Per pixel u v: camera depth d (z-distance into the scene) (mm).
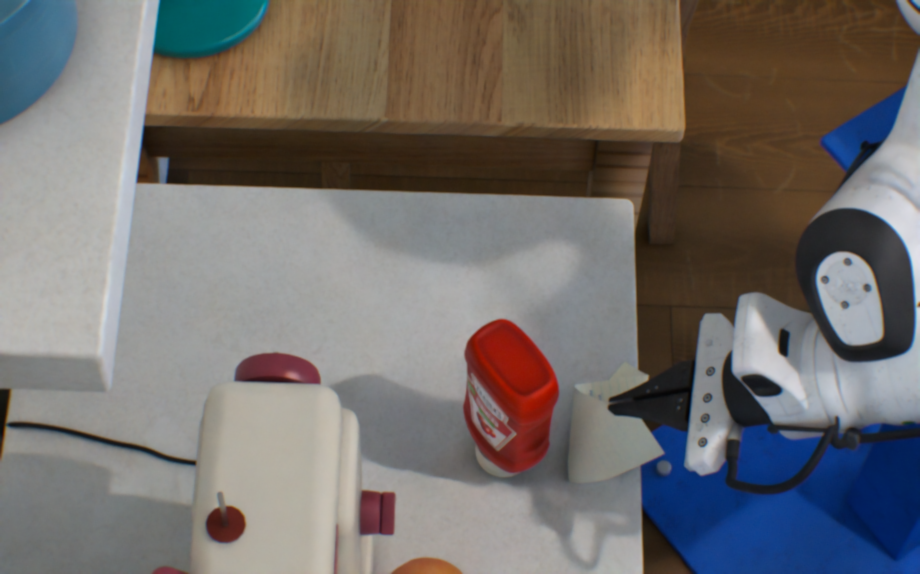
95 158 1059
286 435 1405
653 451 1643
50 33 1053
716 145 2780
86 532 1663
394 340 1764
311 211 1829
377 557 1660
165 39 1891
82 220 1040
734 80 2837
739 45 2869
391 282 1794
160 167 2664
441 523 1677
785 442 2536
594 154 1981
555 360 1758
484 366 1567
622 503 1690
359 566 1548
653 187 2577
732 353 1451
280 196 1837
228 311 1774
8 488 1682
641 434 1631
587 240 1821
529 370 1565
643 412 1572
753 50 2866
